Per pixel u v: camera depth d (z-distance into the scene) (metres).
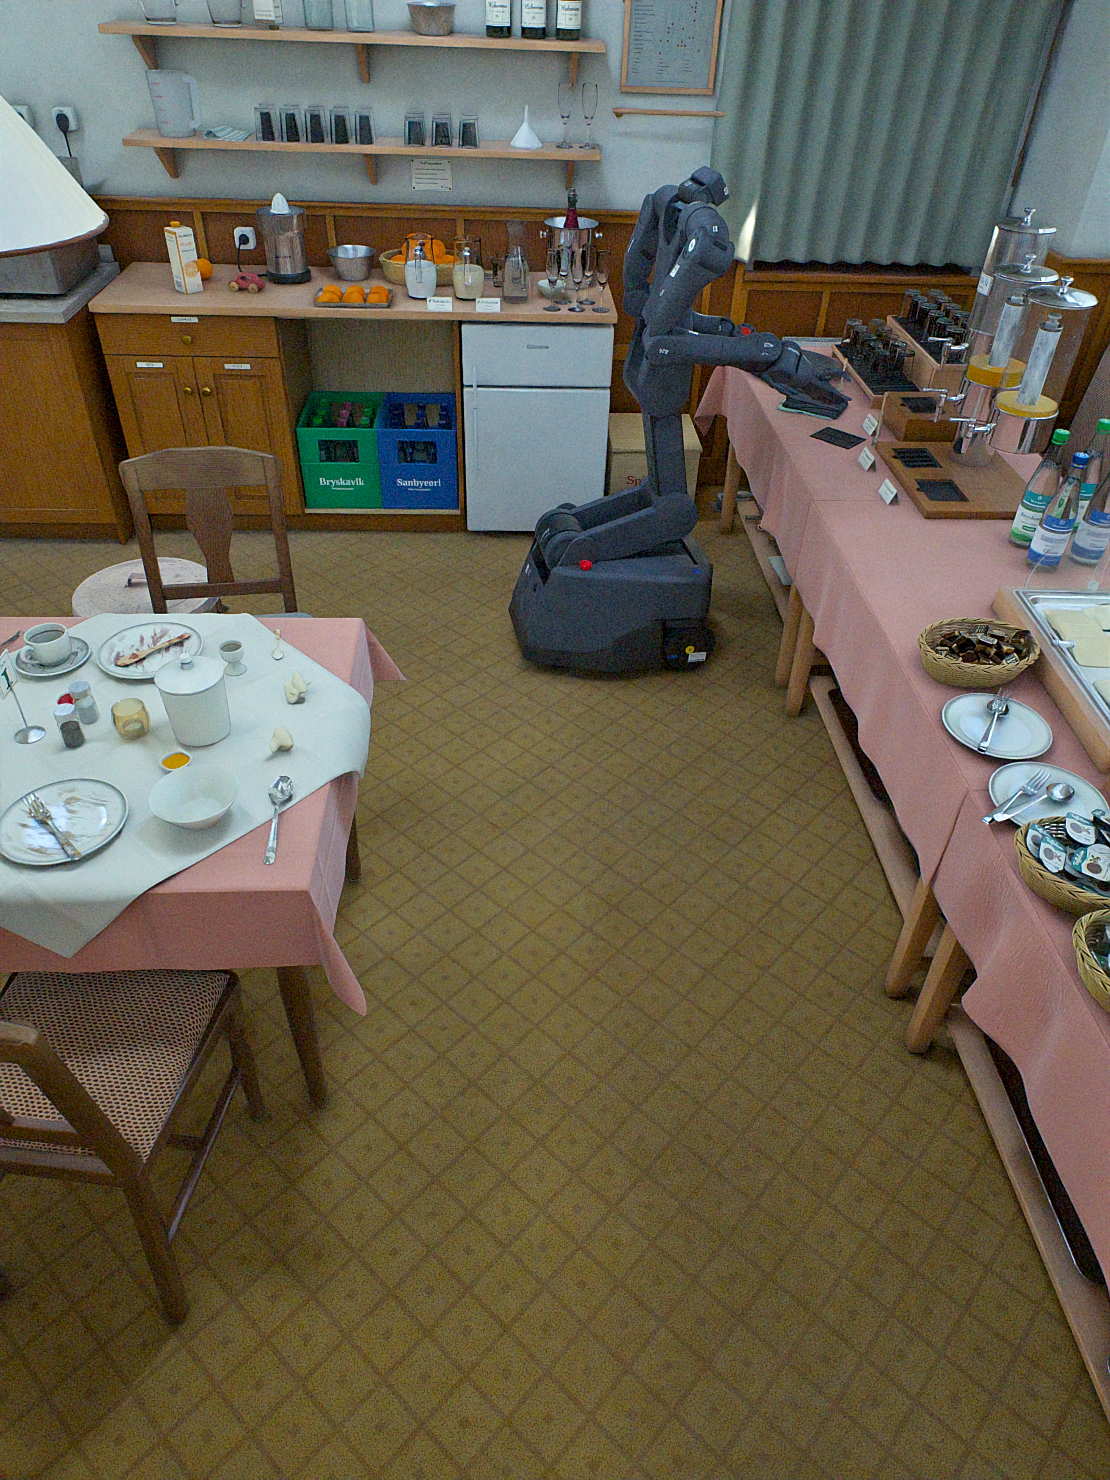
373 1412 1.696
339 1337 1.784
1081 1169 1.495
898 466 2.929
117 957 1.672
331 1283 1.853
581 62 3.570
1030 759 1.933
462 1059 2.228
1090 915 1.530
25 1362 1.736
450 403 4.166
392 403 4.155
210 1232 1.917
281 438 3.805
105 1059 1.663
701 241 2.534
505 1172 2.030
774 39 3.474
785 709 3.258
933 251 3.988
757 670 3.450
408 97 3.608
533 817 2.841
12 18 3.407
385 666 2.346
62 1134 1.457
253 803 1.755
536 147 3.601
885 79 3.593
